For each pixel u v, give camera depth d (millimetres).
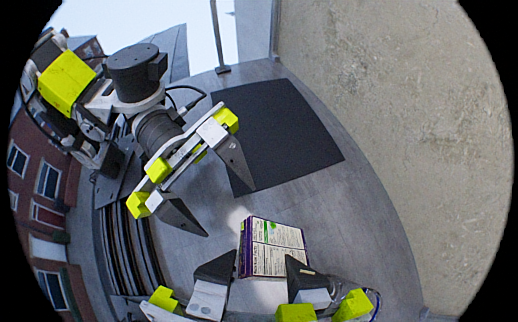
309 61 414
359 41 221
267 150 354
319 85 428
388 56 179
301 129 386
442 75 91
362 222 276
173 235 261
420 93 151
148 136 130
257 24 676
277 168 333
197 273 83
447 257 105
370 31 180
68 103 69
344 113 379
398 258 221
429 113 147
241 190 309
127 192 262
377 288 194
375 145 311
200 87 483
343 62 298
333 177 328
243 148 356
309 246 259
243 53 1122
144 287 192
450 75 76
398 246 236
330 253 249
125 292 166
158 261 230
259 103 431
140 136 132
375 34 175
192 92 471
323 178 327
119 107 104
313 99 454
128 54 82
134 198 121
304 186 318
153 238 253
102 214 236
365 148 348
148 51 92
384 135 274
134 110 115
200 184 317
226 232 272
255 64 561
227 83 490
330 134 387
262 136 373
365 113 308
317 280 88
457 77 64
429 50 91
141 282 193
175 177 148
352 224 275
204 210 291
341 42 267
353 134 376
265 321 59
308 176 329
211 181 321
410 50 127
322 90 426
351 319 52
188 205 294
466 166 87
